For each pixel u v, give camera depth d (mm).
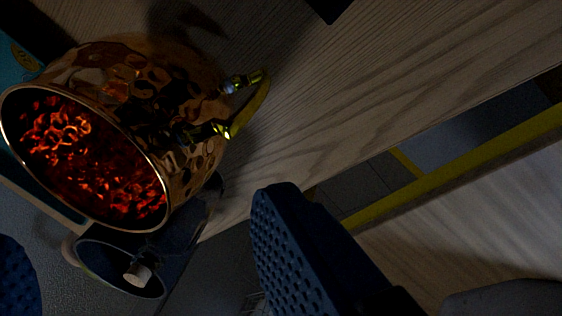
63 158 158
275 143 213
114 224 154
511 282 337
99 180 171
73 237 700
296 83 179
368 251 377
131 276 179
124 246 209
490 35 138
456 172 298
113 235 213
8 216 764
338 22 152
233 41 173
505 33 136
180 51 140
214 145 145
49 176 148
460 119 858
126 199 172
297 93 183
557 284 320
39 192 323
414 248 350
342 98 177
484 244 317
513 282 335
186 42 153
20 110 129
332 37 157
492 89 152
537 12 128
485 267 338
